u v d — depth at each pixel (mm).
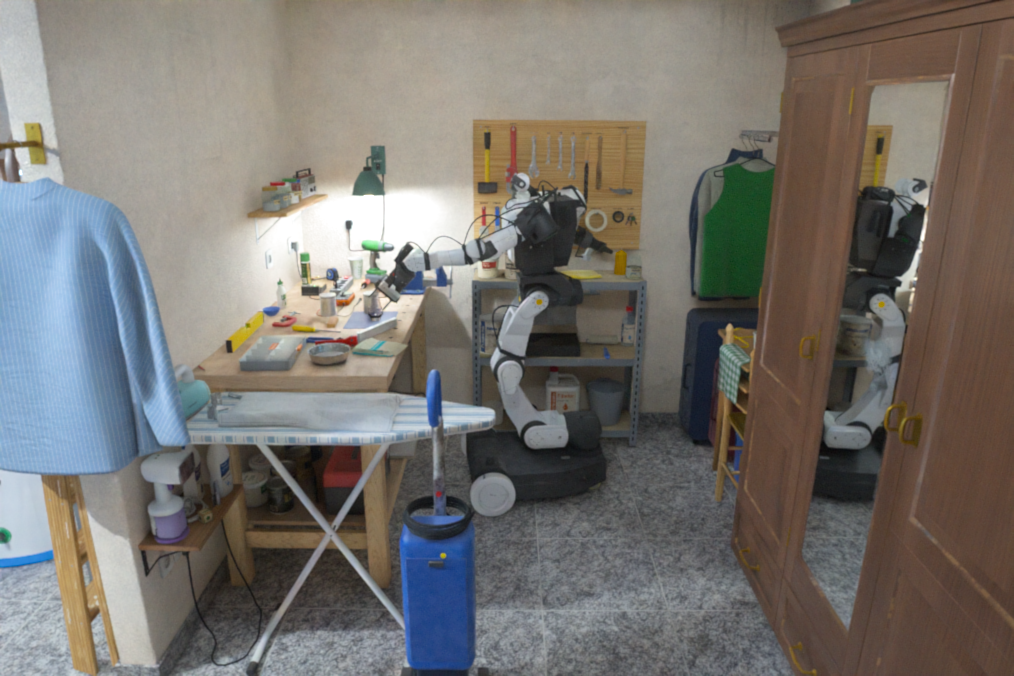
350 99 3549
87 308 1683
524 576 2744
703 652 2344
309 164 3648
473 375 3686
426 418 2089
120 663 2176
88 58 1798
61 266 1656
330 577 2726
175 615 2305
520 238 2816
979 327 1304
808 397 2071
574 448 3369
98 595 2116
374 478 2520
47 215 1626
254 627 2451
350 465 2708
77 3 1742
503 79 3519
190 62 2395
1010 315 1219
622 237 3734
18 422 1769
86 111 1796
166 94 2229
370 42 3465
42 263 1671
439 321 3909
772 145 3614
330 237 3766
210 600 2558
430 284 3442
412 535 1867
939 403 1439
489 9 3418
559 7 3415
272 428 2014
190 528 2155
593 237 3606
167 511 2047
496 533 3026
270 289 3258
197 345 2484
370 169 3334
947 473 1398
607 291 3855
